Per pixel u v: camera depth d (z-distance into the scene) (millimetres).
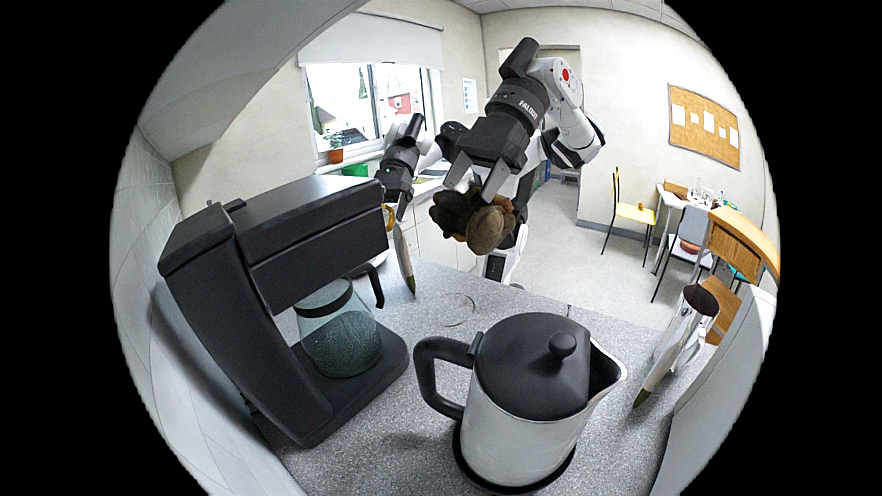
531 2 1779
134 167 132
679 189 1778
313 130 1494
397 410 376
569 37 1926
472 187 357
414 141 584
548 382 174
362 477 269
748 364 90
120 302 59
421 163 919
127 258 100
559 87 332
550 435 163
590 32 1747
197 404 146
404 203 557
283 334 536
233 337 191
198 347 280
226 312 183
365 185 282
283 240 221
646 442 241
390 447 317
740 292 1388
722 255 761
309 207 235
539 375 181
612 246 2493
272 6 116
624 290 1861
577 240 2673
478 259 1038
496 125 345
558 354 179
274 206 249
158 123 192
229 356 188
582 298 1862
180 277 140
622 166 2330
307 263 248
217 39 111
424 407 379
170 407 81
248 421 287
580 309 538
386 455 304
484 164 391
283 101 1146
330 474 266
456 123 946
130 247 115
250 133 1056
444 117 2346
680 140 1738
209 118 429
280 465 249
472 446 233
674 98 1553
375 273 449
